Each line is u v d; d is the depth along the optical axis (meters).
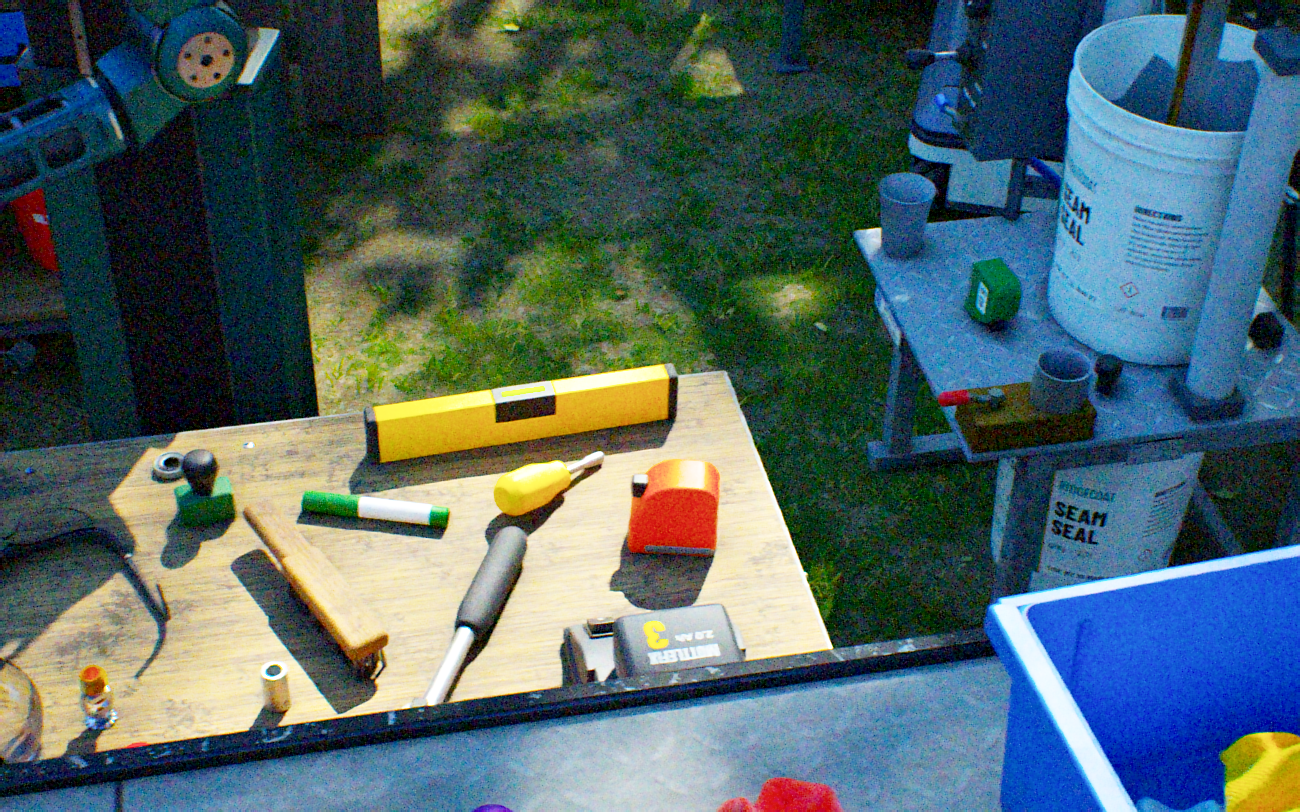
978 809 1.260
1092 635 1.193
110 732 1.536
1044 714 1.102
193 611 1.642
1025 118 2.710
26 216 2.996
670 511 1.672
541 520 1.739
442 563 1.693
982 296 2.576
